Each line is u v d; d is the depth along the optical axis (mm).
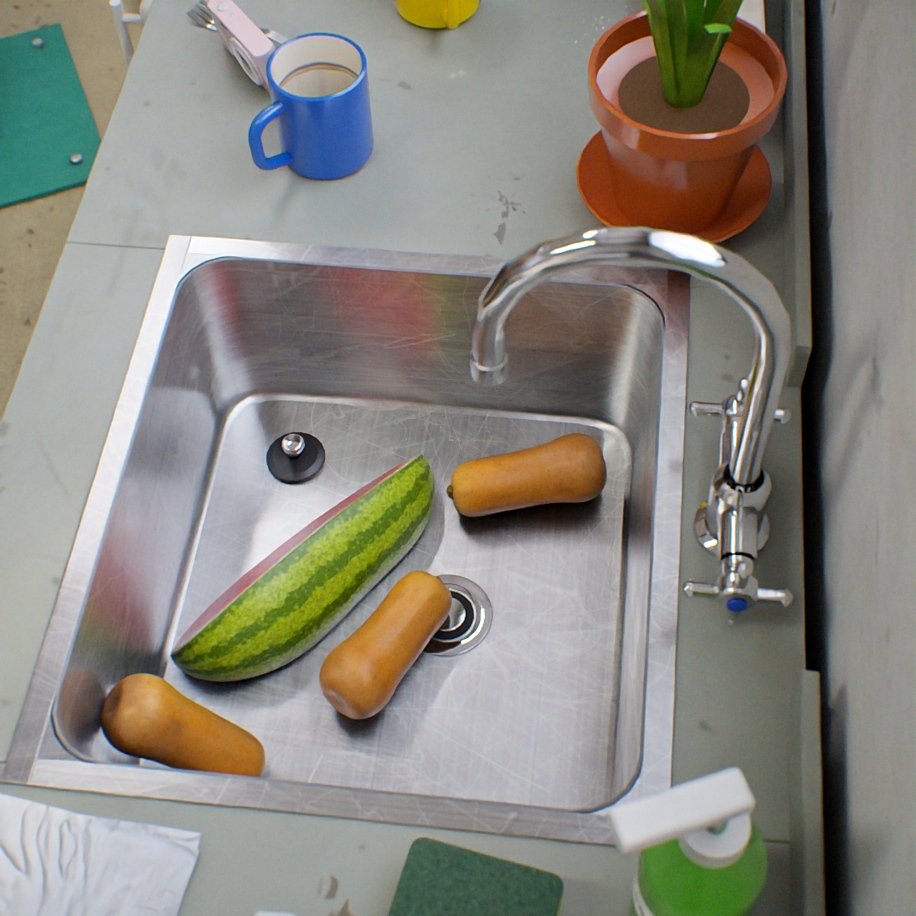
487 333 871
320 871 904
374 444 1289
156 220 1220
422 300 1204
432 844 879
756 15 1265
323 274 1194
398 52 1331
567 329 1211
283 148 1232
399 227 1208
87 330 1155
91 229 1216
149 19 1366
